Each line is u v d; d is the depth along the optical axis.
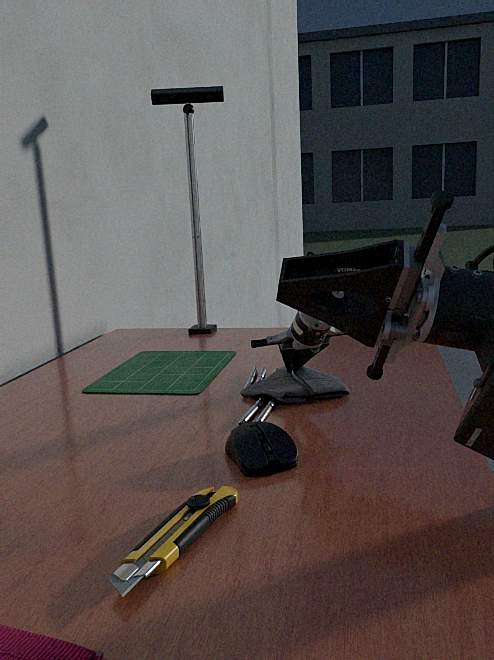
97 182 1.605
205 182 2.629
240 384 1.075
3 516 0.646
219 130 2.874
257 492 0.670
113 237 1.700
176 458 0.771
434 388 1.003
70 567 0.547
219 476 0.714
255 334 1.484
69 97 1.464
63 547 0.580
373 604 0.478
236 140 3.227
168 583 0.516
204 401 0.991
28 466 0.770
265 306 4.052
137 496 0.674
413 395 0.972
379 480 0.685
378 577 0.511
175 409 0.958
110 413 0.955
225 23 3.006
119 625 0.468
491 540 0.559
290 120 5.316
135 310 1.851
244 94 3.434
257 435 0.745
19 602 0.503
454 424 0.842
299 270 0.437
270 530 0.591
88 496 0.680
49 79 1.376
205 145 2.634
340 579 0.511
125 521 0.622
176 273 2.236
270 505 0.640
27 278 1.280
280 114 4.750
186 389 1.053
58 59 1.416
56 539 0.595
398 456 0.746
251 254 3.601
